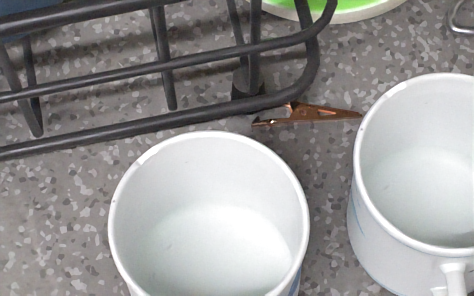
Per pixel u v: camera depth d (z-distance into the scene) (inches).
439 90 16.55
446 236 17.93
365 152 16.78
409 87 16.31
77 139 17.76
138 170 15.92
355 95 19.01
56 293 17.86
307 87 18.09
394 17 19.53
